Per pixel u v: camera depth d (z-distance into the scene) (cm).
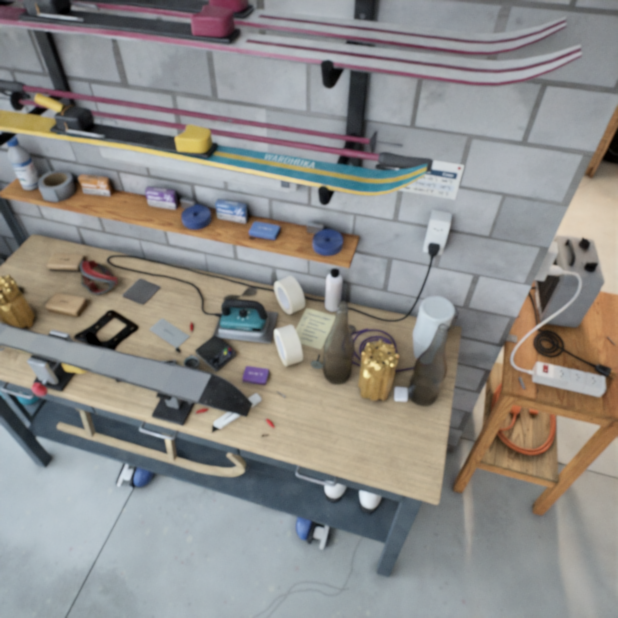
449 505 216.9
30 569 201.2
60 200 168.2
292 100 130.9
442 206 140.6
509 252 145.1
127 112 148.5
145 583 197.8
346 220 153.7
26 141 168.8
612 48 102.9
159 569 201.0
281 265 176.0
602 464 228.5
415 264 158.3
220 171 146.5
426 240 144.9
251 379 153.8
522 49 107.6
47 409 222.9
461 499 218.5
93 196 170.0
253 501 196.2
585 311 168.2
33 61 145.3
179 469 204.7
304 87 127.5
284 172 117.6
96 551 205.5
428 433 143.8
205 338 166.4
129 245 192.2
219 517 214.1
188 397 138.4
